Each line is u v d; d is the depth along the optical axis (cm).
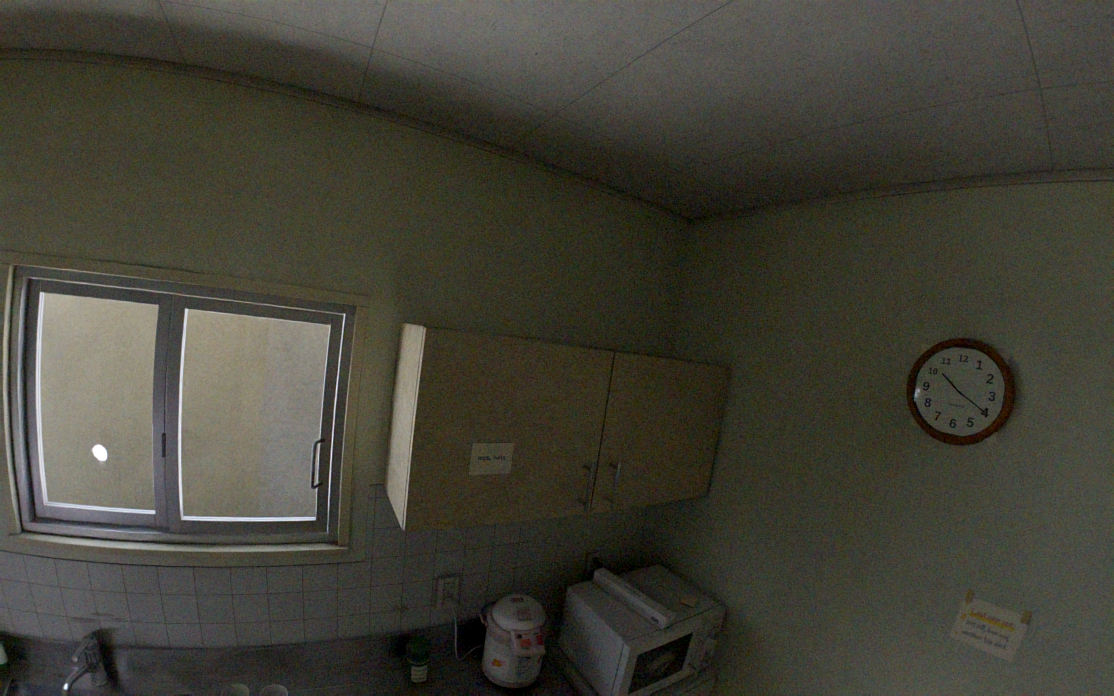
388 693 106.1
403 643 123.5
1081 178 56.8
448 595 129.2
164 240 84.0
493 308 129.1
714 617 125.0
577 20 64.8
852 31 52.2
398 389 108.4
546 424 107.7
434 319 120.3
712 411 140.7
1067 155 55.6
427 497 93.9
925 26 45.0
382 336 113.6
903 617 85.3
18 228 64.1
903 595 86.8
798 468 119.0
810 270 121.5
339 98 98.6
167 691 81.0
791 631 111.3
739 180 120.7
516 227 129.7
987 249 78.6
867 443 102.3
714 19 58.6
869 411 102.9
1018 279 72.3
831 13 50.0
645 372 122.8
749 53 64.9
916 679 77.7
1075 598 51.6
